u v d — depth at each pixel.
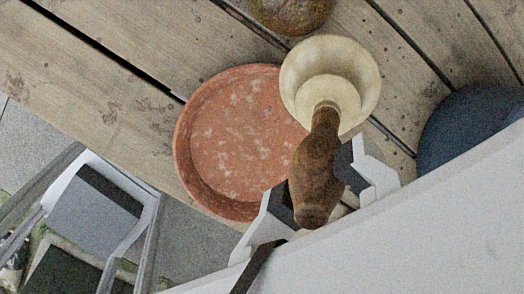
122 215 0.971
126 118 0.295
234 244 1.370
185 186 0.296
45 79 0.268
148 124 0.301
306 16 0.217
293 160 0.132
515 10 0.333
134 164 0.310
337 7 0.296
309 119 0.202
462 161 0.060
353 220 0.076
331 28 0.302
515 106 0.229
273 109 0.310
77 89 0.277
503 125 0.230
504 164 0.050
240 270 0.099
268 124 0.314
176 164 0.289
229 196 0.331
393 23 0.318
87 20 0.260
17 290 1.277
